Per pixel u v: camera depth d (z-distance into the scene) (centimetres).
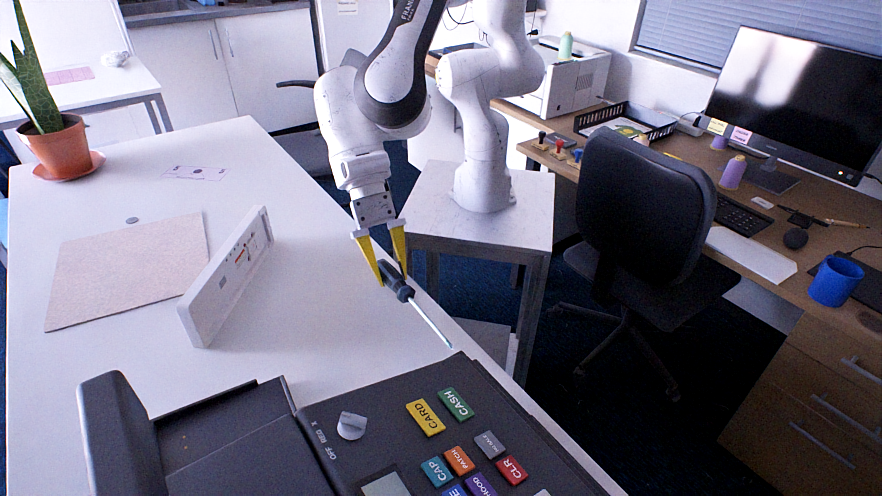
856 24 147.3
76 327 74.3
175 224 96.5
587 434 166.1
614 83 222.5
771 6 164.3
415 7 63.6
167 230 94.8
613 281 160.5
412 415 47.0
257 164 118.6
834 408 119.2
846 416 117.4
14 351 70.1
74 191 106.5
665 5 193.8
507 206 125.3
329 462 40.5
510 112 213.9
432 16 63.9
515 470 44.0
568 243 255.4
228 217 99.7
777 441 140.0
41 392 64.7
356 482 39.4
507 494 42.1
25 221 96.7
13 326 74.0
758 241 134.1
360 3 319.7
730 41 179.4
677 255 130.6
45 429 60.3
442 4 64.4
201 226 96.2
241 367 69.2
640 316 155.2
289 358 70.7
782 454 140.1
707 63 188.4
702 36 186.6
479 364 59.8
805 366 125.5
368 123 72.6
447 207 124.2
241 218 99.5
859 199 154.7
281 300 80.5
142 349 71.2
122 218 98.5
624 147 129.9
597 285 156.0
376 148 72.6
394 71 61.8
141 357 70.0
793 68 148.4
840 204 151.8
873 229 140.7
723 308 216.7
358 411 46.0
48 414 62.1
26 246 90.2
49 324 74.1
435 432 45.6
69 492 54.2
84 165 112.0
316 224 98.5
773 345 201.0
